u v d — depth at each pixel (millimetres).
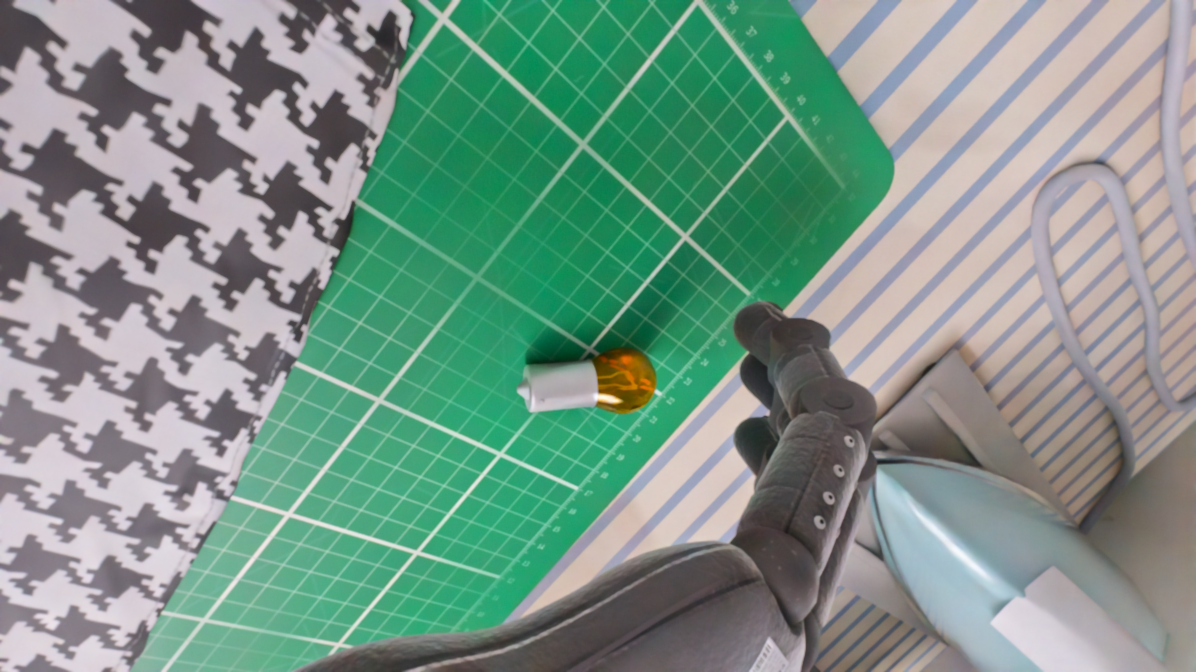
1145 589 459
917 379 311
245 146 153
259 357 179
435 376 206
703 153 204
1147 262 338
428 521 234
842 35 205
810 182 225
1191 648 431
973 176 258
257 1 141
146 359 168
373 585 239
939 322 296
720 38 187
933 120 236
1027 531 303
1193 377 428
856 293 266
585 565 284
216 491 194
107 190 147
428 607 256
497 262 195
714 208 215
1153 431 446
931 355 306
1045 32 236
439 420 215
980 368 327
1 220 143
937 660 520
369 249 178
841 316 269
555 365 211
